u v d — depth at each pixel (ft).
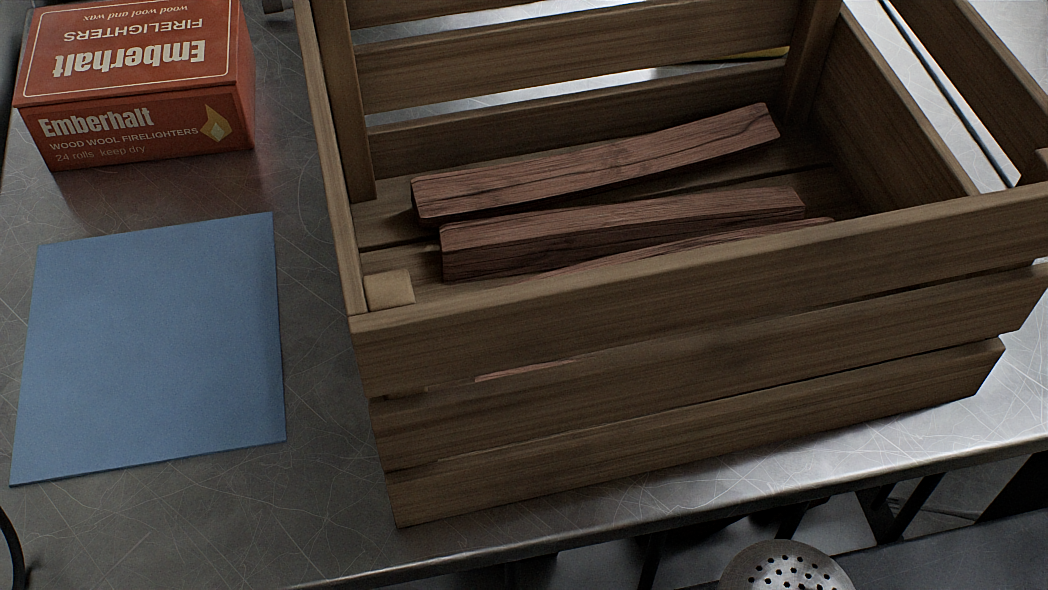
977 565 1.889
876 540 3.152
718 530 3.105
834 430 1.955
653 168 2.239
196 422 1.953
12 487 1.874
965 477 4.432
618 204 2.158
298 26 1.723
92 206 2.308
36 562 1.784
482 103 2.522
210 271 2.183
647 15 2.136
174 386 2.003
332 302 2.141
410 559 1.793
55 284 2.160
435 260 2.174
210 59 2.293
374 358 1.390
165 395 1.990
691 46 2.237
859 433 1.951
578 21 2.104
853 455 1.921
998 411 1.981
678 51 2.239
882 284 1.571
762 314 1.552
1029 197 1.485
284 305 2.136
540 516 1.844
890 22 2.729
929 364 1.845
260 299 2.137
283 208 2.305
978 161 2.406
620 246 2.138
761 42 2.279
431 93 2.160
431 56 2.082
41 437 1.931
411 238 2.215
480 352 1.442
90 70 2.270
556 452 1.743
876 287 1.573
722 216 2.130
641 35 2.176
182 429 1.944
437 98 2.175
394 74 2.095
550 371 1.565
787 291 1.517
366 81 2.091
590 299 1.406
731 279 1.454
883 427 1.959
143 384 2.006
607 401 1.646
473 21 2.722
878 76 2.076
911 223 1.456
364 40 2.673
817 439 1.943
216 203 2.314
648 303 1.450
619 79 2.579
